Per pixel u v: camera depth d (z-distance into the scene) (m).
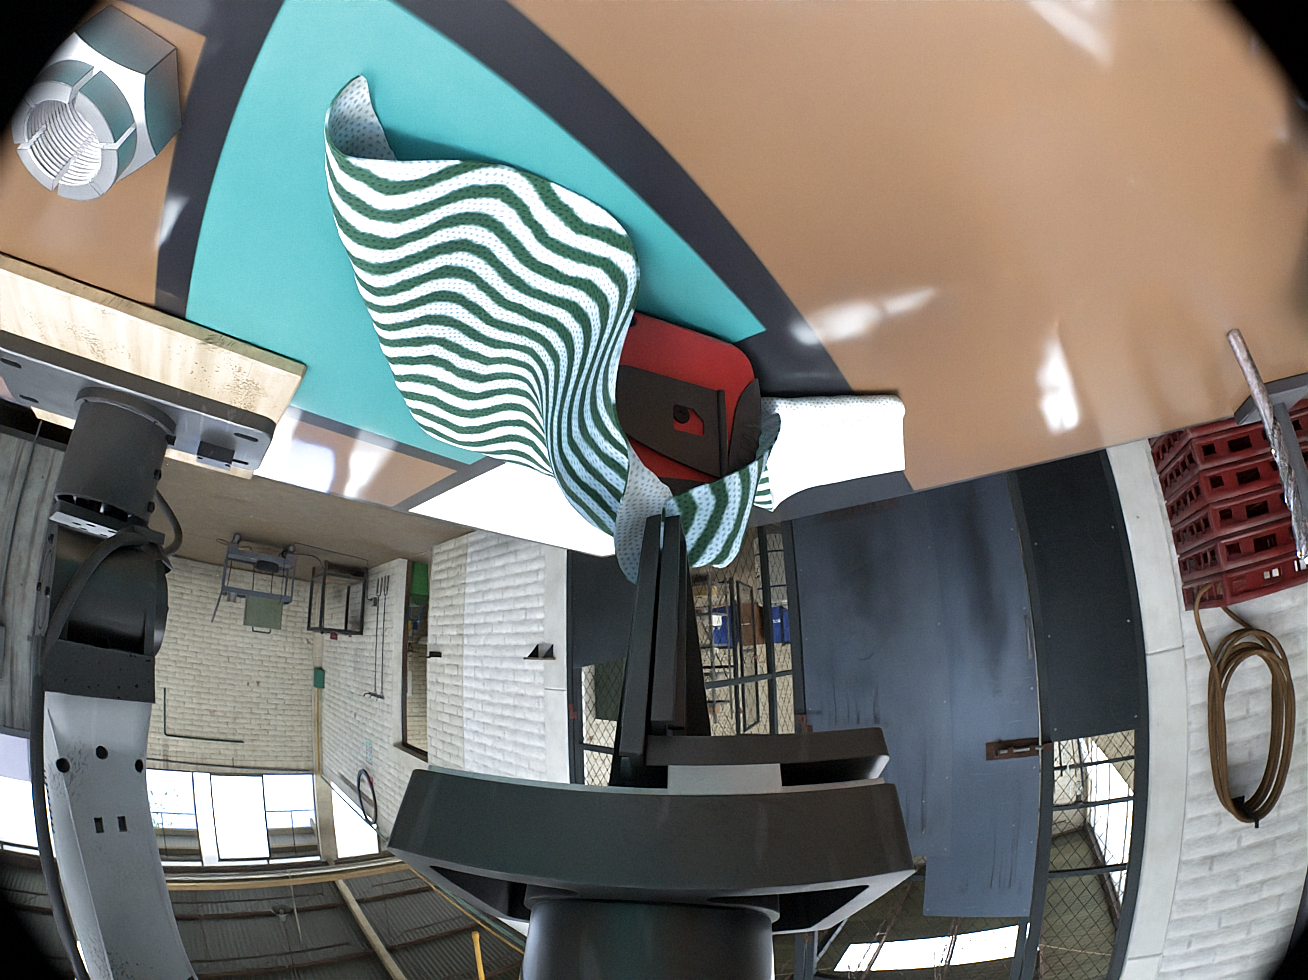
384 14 0.061
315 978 3.235
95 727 0.101
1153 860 0.870
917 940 4.554
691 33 0.078
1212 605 0.837
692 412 0.172
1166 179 0.082
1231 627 0.913
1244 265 0.098
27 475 1.045
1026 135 0.089
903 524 1.830
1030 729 1.342
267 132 0.079
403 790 4.033
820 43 0.078
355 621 5.605
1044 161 0.096
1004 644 1.482
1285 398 0.163
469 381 0.207
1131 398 0.223
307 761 5.906
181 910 3.024
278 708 5.789
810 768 0.090
